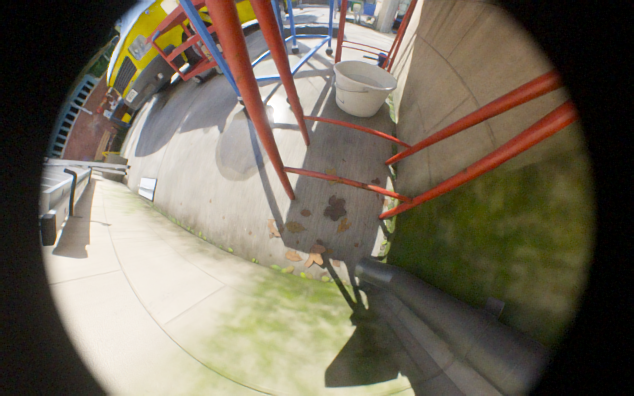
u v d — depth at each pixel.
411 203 0.296
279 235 0.511
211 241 0.508
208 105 0.568
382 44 0.649
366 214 0.516
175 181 0.532
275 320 0.218
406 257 0.351
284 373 0.091
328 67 0.579
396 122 0.533
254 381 0.063
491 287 0.064
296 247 0.510
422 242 0.295
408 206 0.312
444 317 0.093
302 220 0.516
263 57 0.379
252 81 0.086
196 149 0.542
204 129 0.551
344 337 0.197
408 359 0.108
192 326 0.100
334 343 0.177
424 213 0.311
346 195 0.521
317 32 0.573
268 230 0.514
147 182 0.521
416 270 0.284
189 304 0.141
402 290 0.221
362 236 0.511
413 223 0.359
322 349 0.158
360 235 0.512
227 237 0.512
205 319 0.133
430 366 0.072
